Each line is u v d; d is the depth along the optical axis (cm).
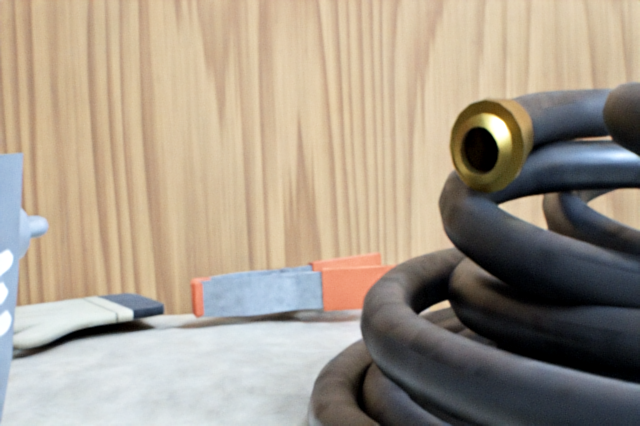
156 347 77.8
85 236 116.3
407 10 113.4
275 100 114.6
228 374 68.1
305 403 60.2
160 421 58.6
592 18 113.5
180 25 113.5
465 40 113.8
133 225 116.2
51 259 116.6
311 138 115.1
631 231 51.6
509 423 34.2
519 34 113.7
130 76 114.2
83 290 117.1
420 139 115.1
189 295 117.2
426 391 38.2
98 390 64.7
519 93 114.5
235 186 115.7
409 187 115.8
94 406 61.5
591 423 31.6
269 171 115.5
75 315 85.4
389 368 41.2
